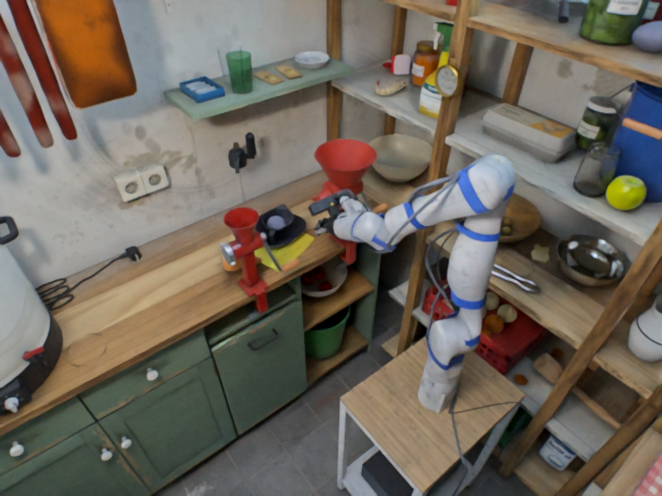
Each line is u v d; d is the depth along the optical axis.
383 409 1.254
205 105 1.204
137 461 1.485
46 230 1.278
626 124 0.917
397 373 1.341
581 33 0.962
